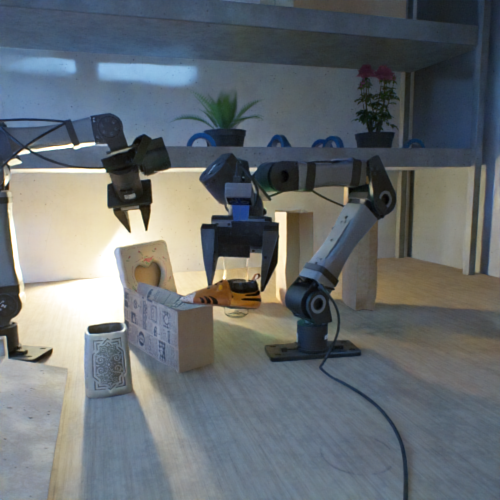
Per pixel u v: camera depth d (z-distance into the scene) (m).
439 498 0.521
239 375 0.863
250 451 0.618
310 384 0.820
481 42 1.616
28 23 1.342
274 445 0.631
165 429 0.677
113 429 0.679
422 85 2.020
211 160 1.417
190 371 0.885
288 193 1.977
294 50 1.660
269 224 0.750
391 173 2.107
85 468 0.587
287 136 1.940
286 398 0.768
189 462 0.596
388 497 0.524
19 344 0.993
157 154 0.993
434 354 0.952
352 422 0.688
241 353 0.974
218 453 0.614
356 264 1.262
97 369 0.771
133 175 0.996
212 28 1.411
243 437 0.652
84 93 1.693
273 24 1.413
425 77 1.998
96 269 1.793
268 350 0.960
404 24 1.538
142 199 1.055
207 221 1.892
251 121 1.886
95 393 0.775
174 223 1.855
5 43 1.525
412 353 0.959
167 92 1.776
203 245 0.740
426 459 0.594
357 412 0.718
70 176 1.719
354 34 1.493
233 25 1.387
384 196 0.974
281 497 0.527
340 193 2.047
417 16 2.024
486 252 1.738
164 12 1.318
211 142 1.520
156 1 1.308
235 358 0.947
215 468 0.582
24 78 1.631
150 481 0.559
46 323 1.211
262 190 0.836
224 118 1.563
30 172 1.545
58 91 1.667
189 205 1.862
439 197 1.960
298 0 1.477
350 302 1.305
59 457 0.611
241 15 1.381
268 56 1.733
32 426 0.654
